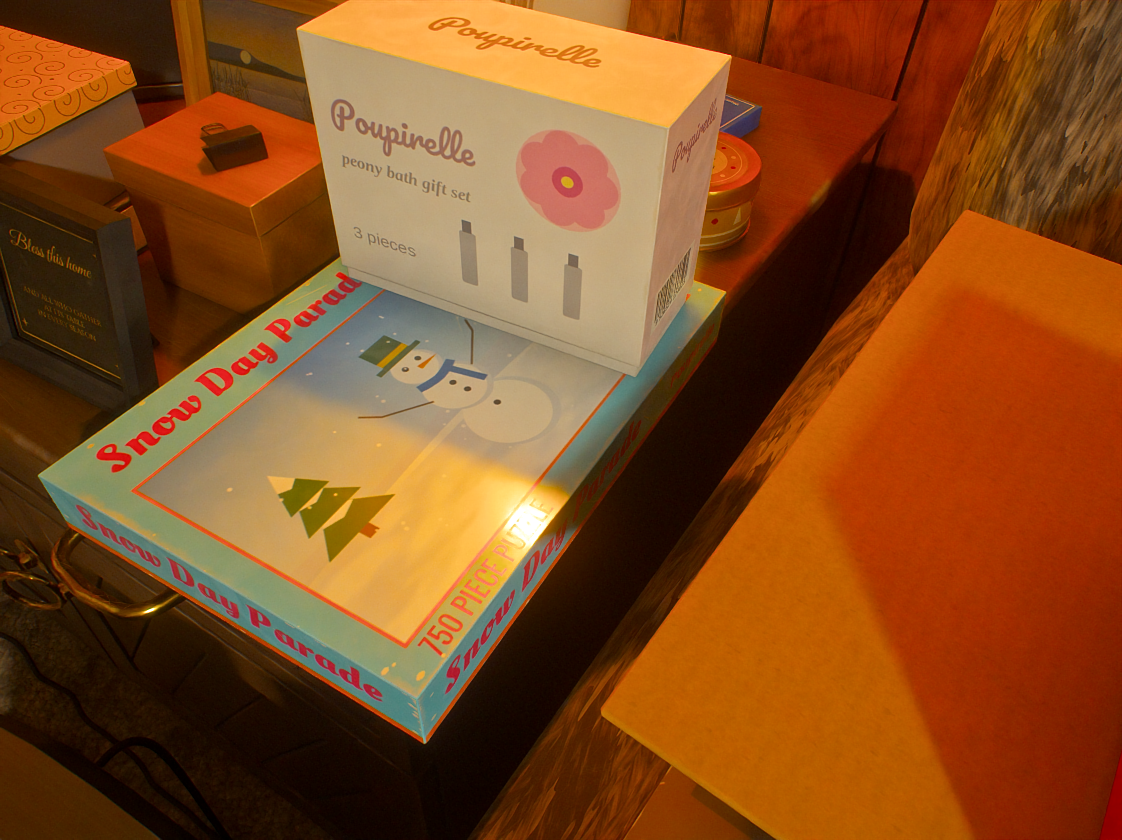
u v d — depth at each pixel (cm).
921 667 27.4
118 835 45.3
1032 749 25.9
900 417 35.0
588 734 39.1
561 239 44.1
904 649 27.8
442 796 60.5
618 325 46.2
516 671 62.6
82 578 55.0
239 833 88.5
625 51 42.7
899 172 91.8
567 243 44.1
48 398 52.5
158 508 41.0
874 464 33.2
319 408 45.9
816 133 79.1
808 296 96.4
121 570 64.7
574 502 43.1
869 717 26.2
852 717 26.1
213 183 51.6
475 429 45.2
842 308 105.5
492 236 46.1
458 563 39.3
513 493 42.3
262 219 51.2
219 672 68.4
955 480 32.9
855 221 98.0
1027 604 29.3
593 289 45.3
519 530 40.7
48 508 65.4
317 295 52.6
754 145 77.3
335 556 39.4
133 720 96.3
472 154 43.2
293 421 45.2
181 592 42.3
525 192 43.2
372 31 43.3
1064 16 48.8
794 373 109.9
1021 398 36.2
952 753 25.6
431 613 37.5
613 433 45.4
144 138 54.9
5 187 45.7
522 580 40.7
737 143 67.1
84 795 46.6
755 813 24.0
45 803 46.3
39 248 48.6
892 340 38.3
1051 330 39.4
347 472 42.9
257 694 65.7
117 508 40.9
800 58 90.5
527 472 43.3
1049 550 30.9
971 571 30.1
